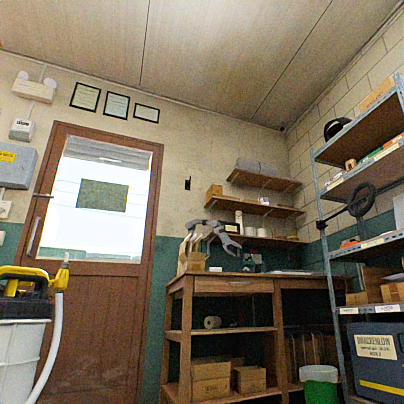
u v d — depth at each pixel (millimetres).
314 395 1400
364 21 2098
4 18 1957
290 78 2585
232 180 2637
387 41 2047
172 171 2453
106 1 1898
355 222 2120
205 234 2382
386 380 1309
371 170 1661
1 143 1848
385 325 1355
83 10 1946
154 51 2271
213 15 2017
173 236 2251
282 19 2063
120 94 2475
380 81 2061
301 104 2911
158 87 2626
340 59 2408
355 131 1798
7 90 2073
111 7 1937
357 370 1469
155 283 2063
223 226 2218
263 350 2056
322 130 2647
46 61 2276
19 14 1942
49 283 1021
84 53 2261
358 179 1767
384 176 1740
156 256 2135
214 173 2645
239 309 2215
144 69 2431
